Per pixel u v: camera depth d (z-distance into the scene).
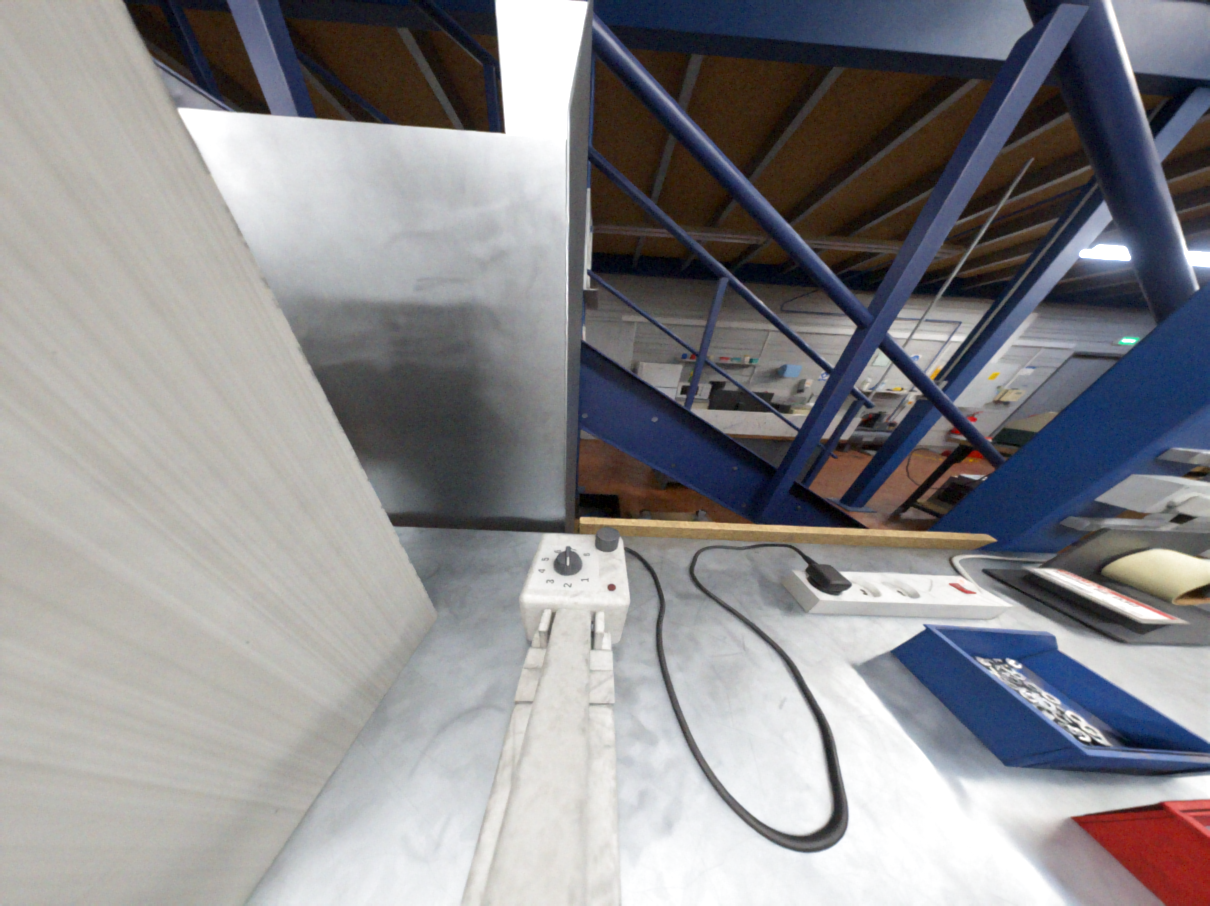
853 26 0.908
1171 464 0.407
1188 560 0.353
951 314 3.394
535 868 0.087
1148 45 0.927
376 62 1.221
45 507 0.082
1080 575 0.415
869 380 3.721
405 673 0.253
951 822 0.184
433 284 0.295
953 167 0.411
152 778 0.107
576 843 0.093
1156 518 0.519
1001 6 0.886
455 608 0.324
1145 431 0.398
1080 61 0.350
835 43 0.927
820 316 3.414
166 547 0.106
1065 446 0.465
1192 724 0.248
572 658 0.181
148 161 0.095
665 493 2.261
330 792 0.181
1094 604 0.363
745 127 1.432
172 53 1.148
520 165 0.243
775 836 0.171
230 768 0.132
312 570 0.163
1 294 0.074
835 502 2.252
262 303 0.129
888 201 1.896
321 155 0.241
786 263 2.942
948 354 3.664
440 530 0.474
